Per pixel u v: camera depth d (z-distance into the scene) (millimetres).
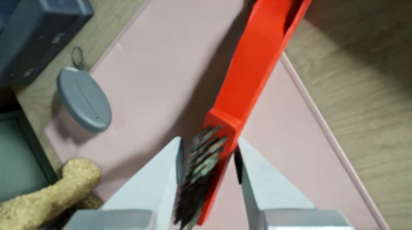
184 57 185
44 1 191
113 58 225
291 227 82
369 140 139
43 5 190
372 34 126
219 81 175
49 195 231
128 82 223
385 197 143
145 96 216
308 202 100
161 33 190
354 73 135
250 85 144
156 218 87
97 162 285
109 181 282
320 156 153
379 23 123
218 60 171
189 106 195
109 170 276
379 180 142
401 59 123
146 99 217
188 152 208
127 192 107
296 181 165
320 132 149
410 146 130
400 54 122
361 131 140
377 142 138
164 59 195
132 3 201
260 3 144
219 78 174
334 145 147
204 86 183
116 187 278
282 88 154
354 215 151
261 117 166
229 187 196
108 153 268
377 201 146
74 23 227
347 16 129
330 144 148
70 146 307
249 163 134
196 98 189
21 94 344
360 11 126
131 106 229
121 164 261
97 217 86
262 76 141
